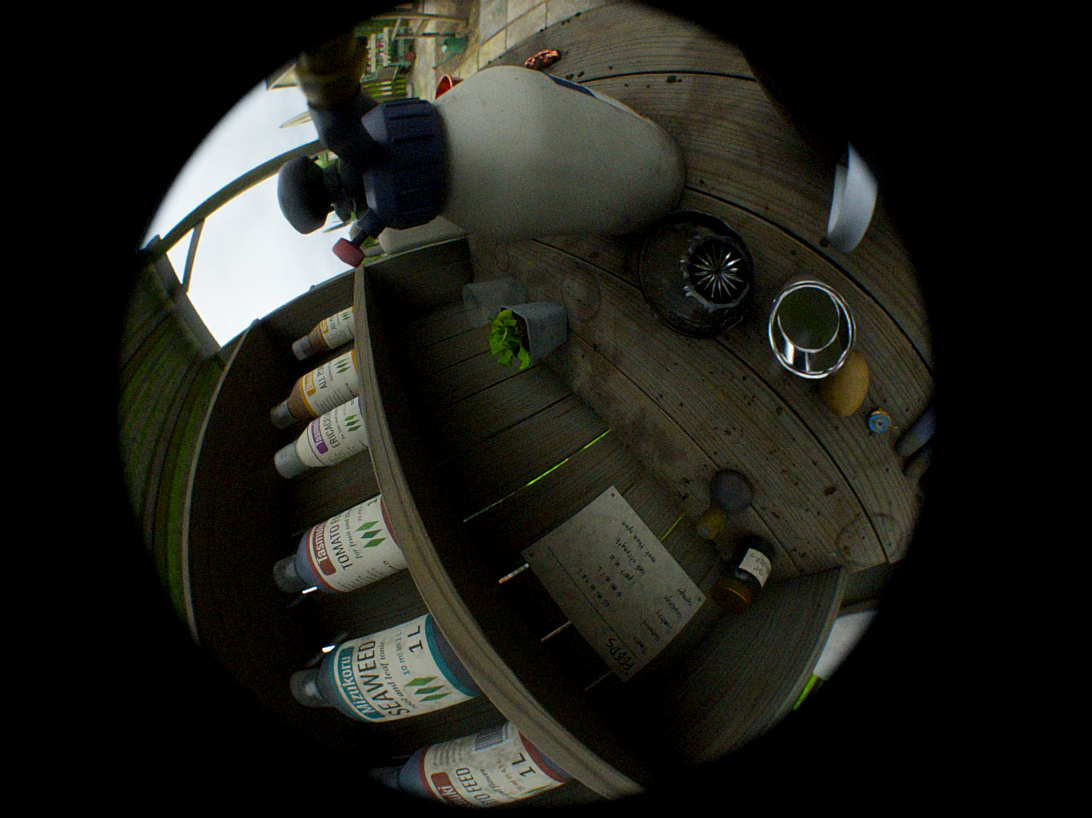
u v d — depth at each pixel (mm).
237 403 226
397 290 553
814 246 67
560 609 232
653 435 316
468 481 345
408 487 139
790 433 137
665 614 210
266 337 362
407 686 75
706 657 134
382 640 106
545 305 377
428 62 888
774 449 156
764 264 111
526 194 97
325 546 155
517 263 422
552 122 65
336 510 291
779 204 73
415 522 125
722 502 194
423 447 316
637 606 225
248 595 96
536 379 482
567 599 239
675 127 95
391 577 243
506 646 97
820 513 106
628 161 95
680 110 79
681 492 300
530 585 253
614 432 398
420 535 120
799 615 75
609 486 344
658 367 264
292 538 242
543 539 292
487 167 83
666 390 267
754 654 83
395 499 132
